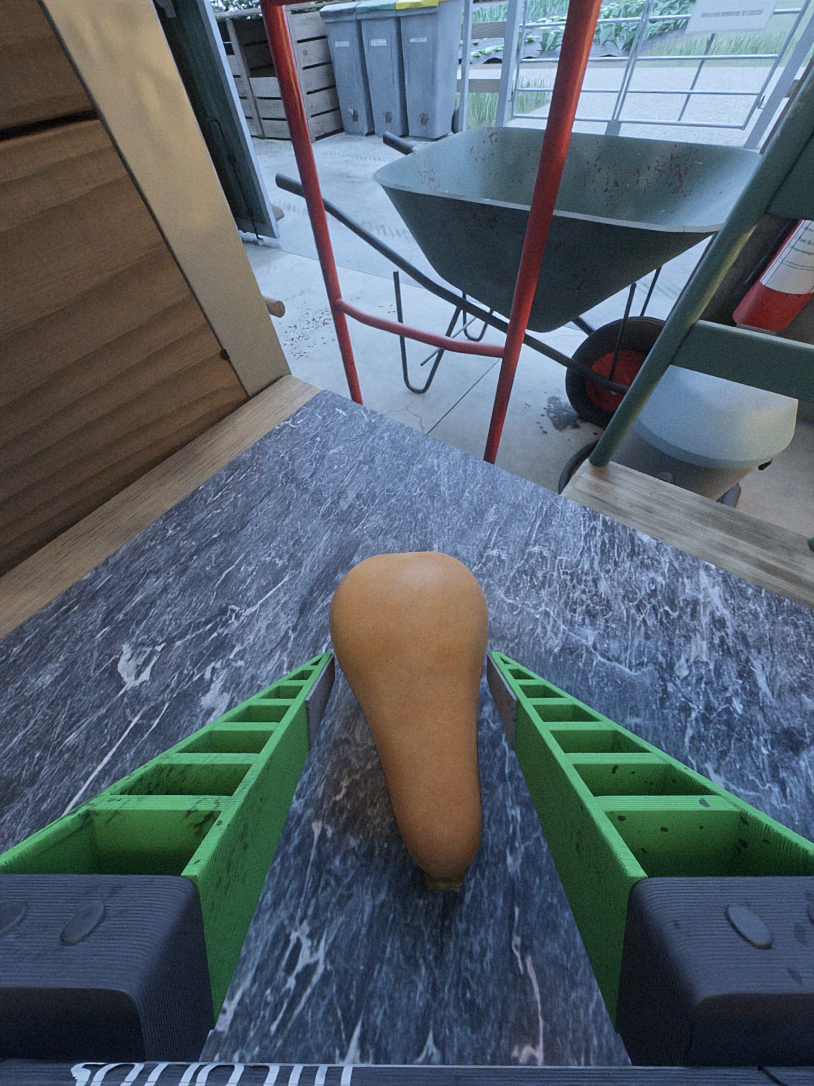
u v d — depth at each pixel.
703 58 2.830
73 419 0.214
